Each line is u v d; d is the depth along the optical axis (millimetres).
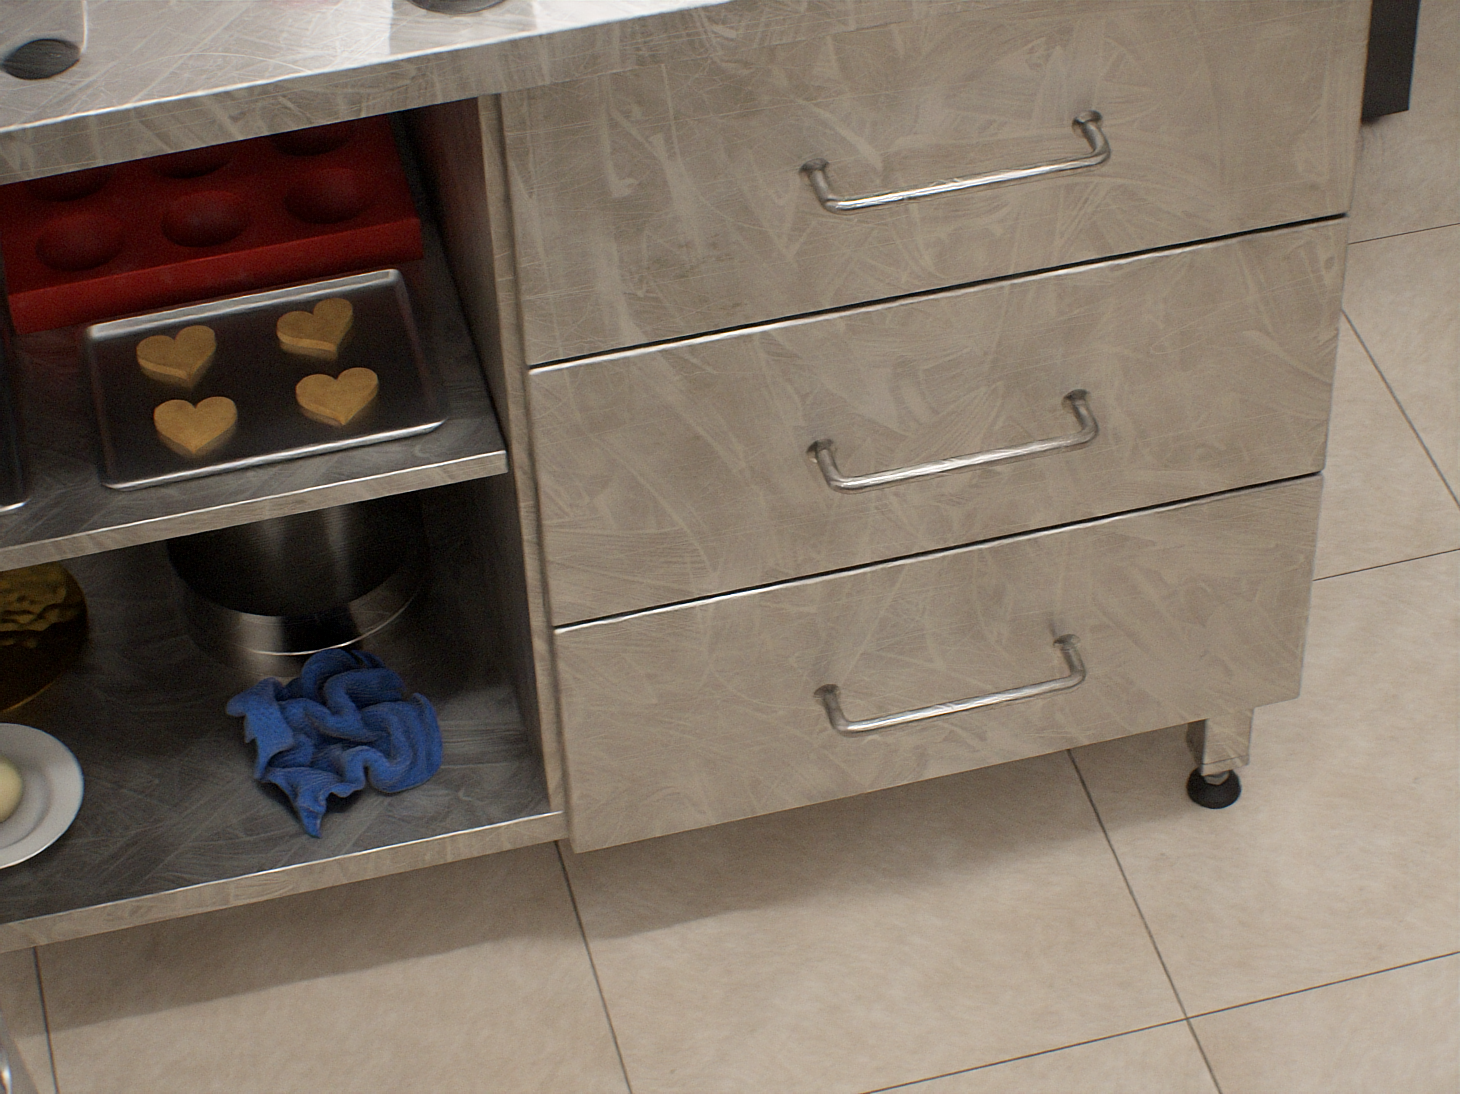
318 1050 2634
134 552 2782
